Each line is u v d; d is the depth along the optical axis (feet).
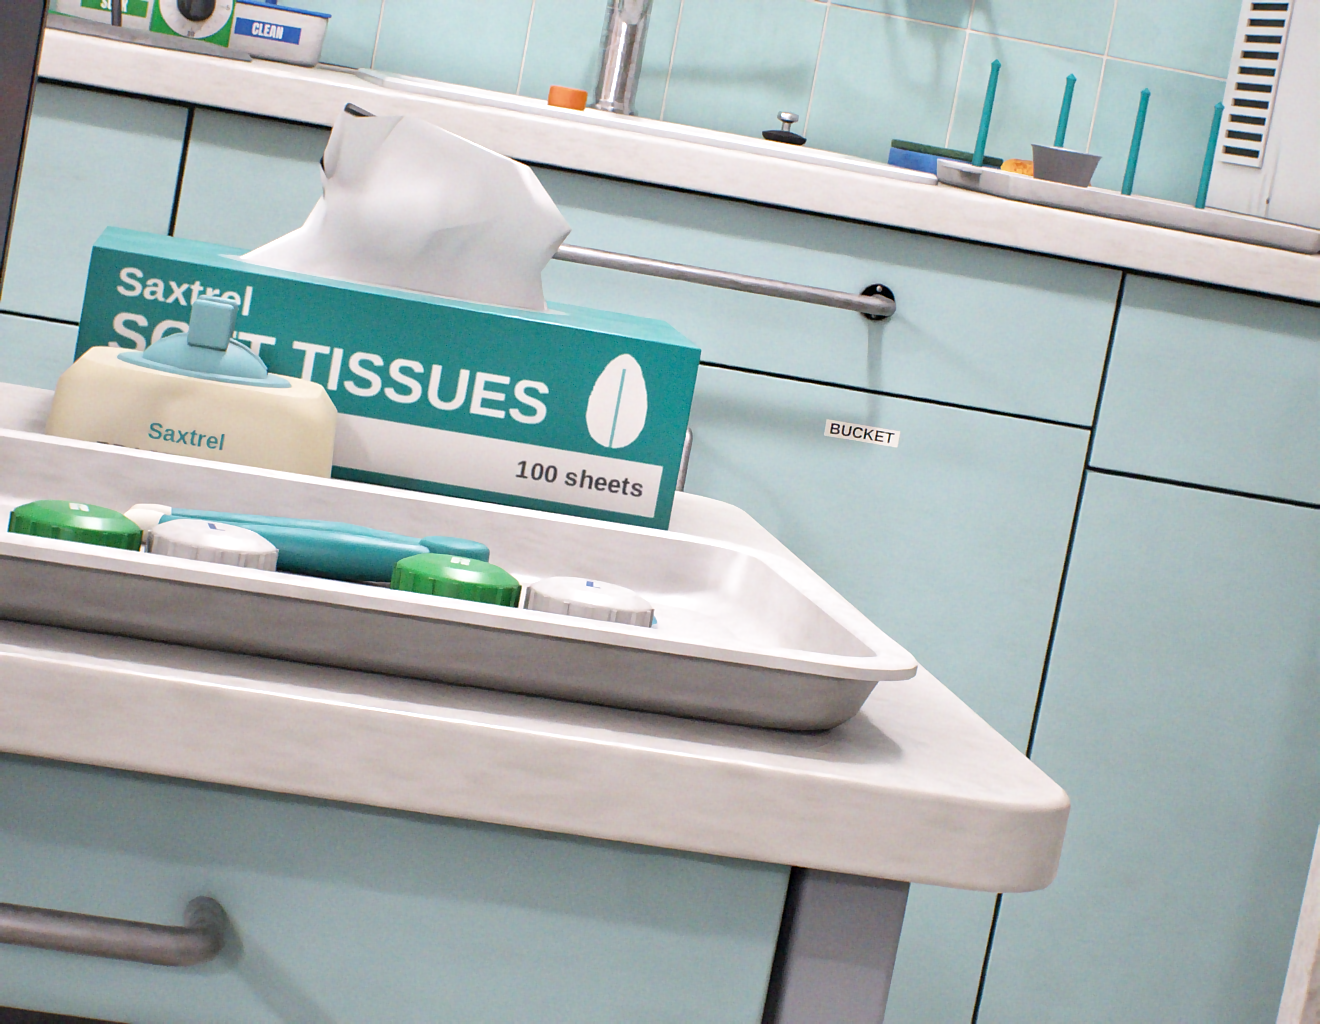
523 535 3.475
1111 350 9.556
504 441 4.100
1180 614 9.694
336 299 4.053
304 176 9.148
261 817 2.835
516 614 2.838
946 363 9.484
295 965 2.858
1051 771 9.707
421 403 4.081
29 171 9.039
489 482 4.105
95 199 9.075
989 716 9.655
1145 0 11.322
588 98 10.709
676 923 2.901
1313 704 9.794
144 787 2.817
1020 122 11.322
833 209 9.299
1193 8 11.350
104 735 2.706
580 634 2.848
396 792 2.748
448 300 4.148
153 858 2.827
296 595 2.799
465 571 3.038
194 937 2.723
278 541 3.233
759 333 9.394
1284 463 9.672
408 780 2.748
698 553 3.512
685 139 9.475
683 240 9.324
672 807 2.783
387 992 2.873
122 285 4.022
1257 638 9.739
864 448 9.486
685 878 2.896
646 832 2.783
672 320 9.353
